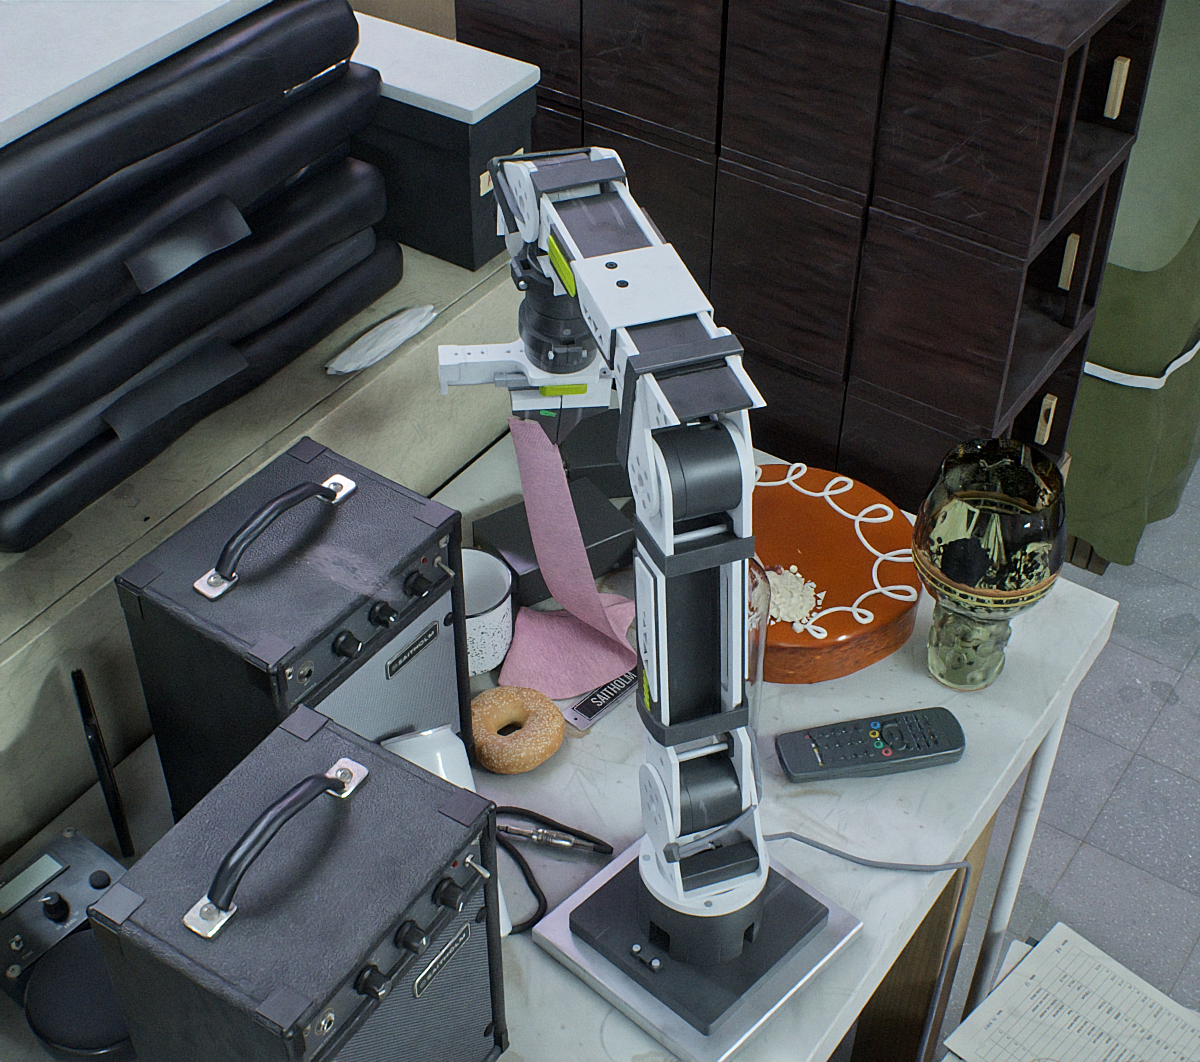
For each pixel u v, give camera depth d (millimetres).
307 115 1459
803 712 1497
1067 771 2506
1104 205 1714
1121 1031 1741
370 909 994
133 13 1322
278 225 1501
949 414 1648
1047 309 1783
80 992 1188
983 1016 1755
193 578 1201
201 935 975
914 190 1532
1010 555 1371
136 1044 1078
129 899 995
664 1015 1250
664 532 1074
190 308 1442
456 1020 1140
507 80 1619
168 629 1193
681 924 1237
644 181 1707
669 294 1097
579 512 1620
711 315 1092
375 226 1744
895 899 1349
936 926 1823
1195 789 2480
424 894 1013
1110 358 2548
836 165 1559
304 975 959
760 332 1723
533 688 1510
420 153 1648
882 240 1579
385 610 1215
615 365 1078
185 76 1295
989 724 1488
